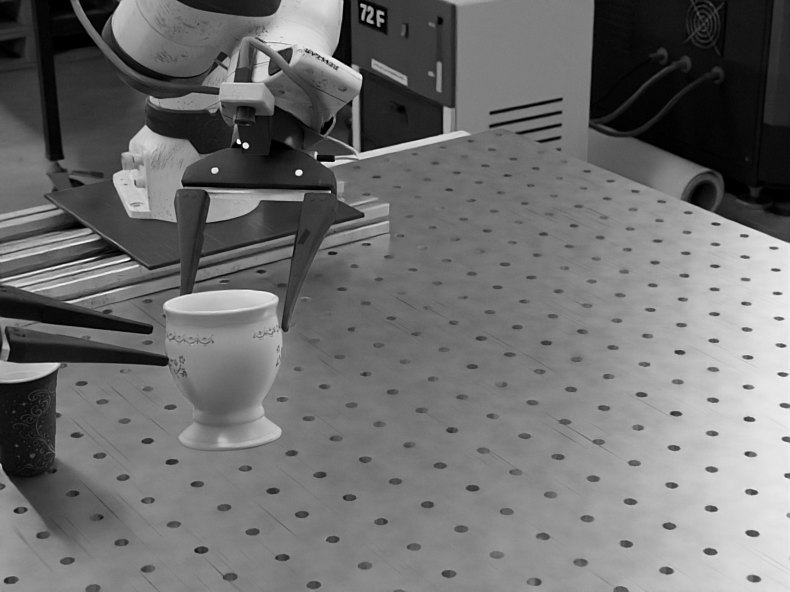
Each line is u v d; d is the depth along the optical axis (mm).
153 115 1949
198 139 1938
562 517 1435
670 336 1776
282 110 1333
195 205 1319
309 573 1356
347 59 4360
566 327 1799
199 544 1398
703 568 1360
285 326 1259
